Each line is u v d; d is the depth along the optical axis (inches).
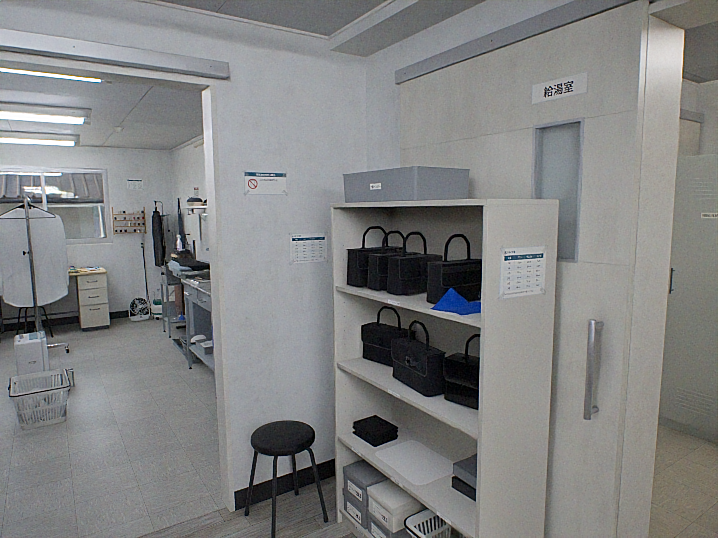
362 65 102.29
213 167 87.06
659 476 106.33
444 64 79.91
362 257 82.44
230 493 95.10
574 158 62.91
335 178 101.42
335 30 93.55
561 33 62.39
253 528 90.58
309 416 103.71
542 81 65.33
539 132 67.01
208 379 171.35
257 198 92.44
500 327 58.37
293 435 89.85
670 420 129.58
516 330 60.12
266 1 80.03
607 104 58.10
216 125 86.56
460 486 71.05
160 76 80.62
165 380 170.57
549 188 66.39
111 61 75.21
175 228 279.86
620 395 59.55
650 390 63.97
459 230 77.21
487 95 73.47
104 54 73.94
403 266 73.79
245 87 88.99
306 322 101.03
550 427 68.51
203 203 204.23
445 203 60.56
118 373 178.19
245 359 94.34
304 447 87.43
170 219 280.69
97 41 75.27
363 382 91.92
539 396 64.19
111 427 133.46
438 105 82.56
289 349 99.45
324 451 106.75
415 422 90.61
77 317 258.88
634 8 54.54
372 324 89.16
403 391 73.60
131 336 230.95
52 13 71.65
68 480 106.92
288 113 94.18
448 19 81.59
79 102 151.86
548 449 69.06
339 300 87.10
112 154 260.69
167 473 109.85
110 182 261.53
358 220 87.64
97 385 165.92
